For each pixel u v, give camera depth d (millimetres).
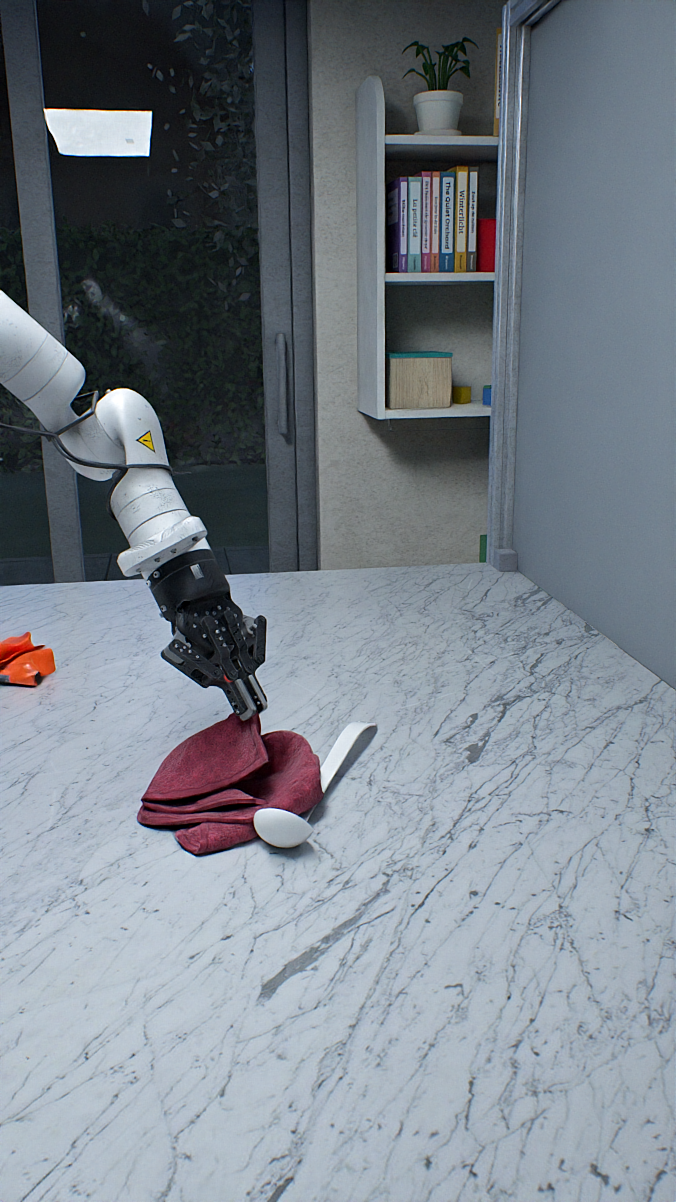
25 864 890
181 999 710
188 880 861
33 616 1644
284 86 2305
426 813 972
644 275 1309
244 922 800
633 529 1382
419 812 975
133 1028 682
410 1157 574
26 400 988
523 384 1808
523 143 1723
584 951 758
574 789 1018
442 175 2152
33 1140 590
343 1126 597
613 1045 660
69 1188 556
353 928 790
